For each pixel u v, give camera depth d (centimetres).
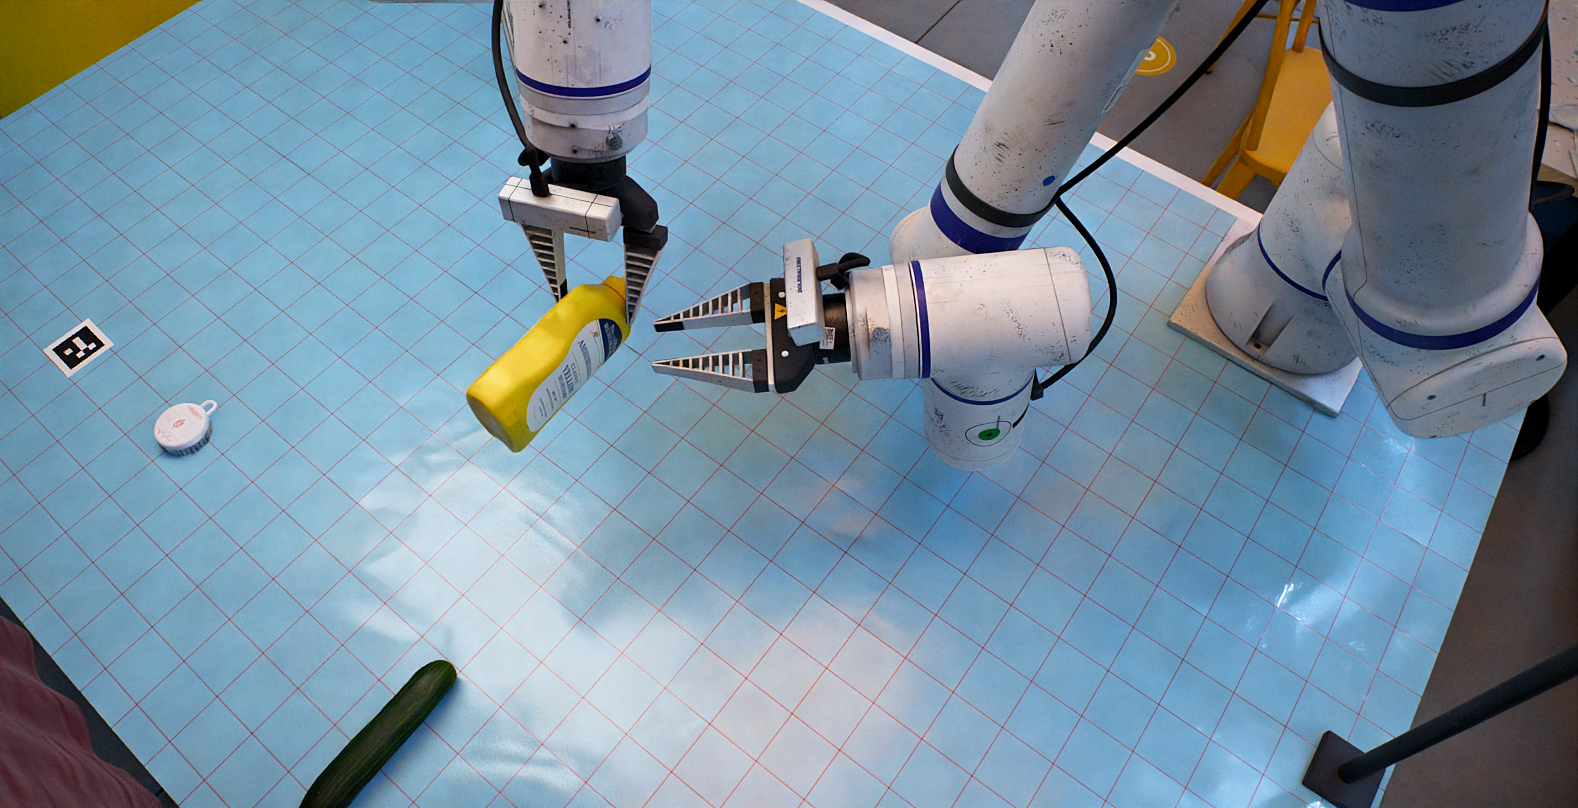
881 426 112.1
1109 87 78.1
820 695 95.1
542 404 84.3
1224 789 90.5
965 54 263.9
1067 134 81.6
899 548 103.8
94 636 96.7
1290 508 107.0
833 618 99.5
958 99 143.2
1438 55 58.1
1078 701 95.1
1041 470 109.3
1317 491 108.2
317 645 96.9
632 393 114.1
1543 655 173.3
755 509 106.1
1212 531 105.4
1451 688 169.9
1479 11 55.0
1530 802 158.9
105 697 93.4
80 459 107.9
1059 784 90.7
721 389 114.6
